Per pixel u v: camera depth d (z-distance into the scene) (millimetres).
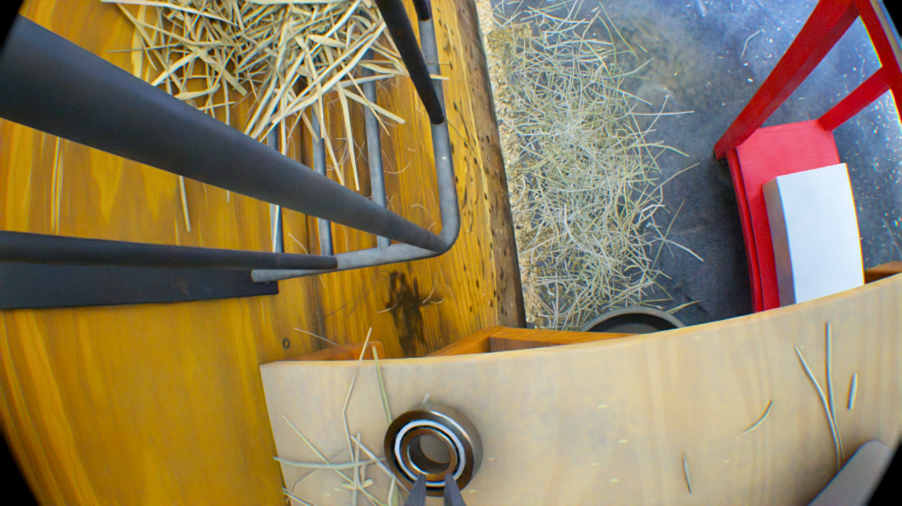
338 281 383
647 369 194
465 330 664
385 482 238
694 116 948
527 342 538
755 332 176
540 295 1065
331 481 251
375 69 245
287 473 264
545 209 1067
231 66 281
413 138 588
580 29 1048
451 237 231
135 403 176
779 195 669
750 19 882
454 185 234
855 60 753
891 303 142
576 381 206
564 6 1063
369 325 419
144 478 165
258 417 262
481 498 218
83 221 164
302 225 347
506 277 947
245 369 262
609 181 1016
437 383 230
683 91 957
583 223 1033
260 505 239
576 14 1050
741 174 783
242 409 251
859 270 586
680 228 957
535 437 211
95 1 159
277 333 299
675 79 964
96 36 165
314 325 341
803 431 160
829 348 157
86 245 92
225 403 239
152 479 170
